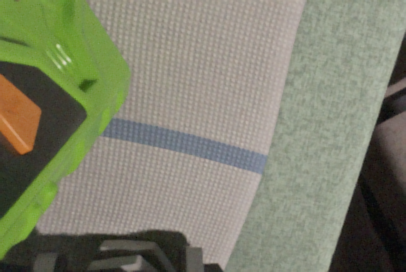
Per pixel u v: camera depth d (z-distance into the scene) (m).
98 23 0.134
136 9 0.137
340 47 0.154
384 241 1.111
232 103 0.153
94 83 0.117
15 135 0.081
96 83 0.117
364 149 0.173
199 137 0.155
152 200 0.161
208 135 0.156
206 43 0.144
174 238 0.168
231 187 0.165
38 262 0.140
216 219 0.169
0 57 0.088
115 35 0.139
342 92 0.160
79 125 0.103
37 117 0.088
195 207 0.165
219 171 0.162
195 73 0.147
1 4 0.098
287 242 0.179
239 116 0.155
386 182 1.209
